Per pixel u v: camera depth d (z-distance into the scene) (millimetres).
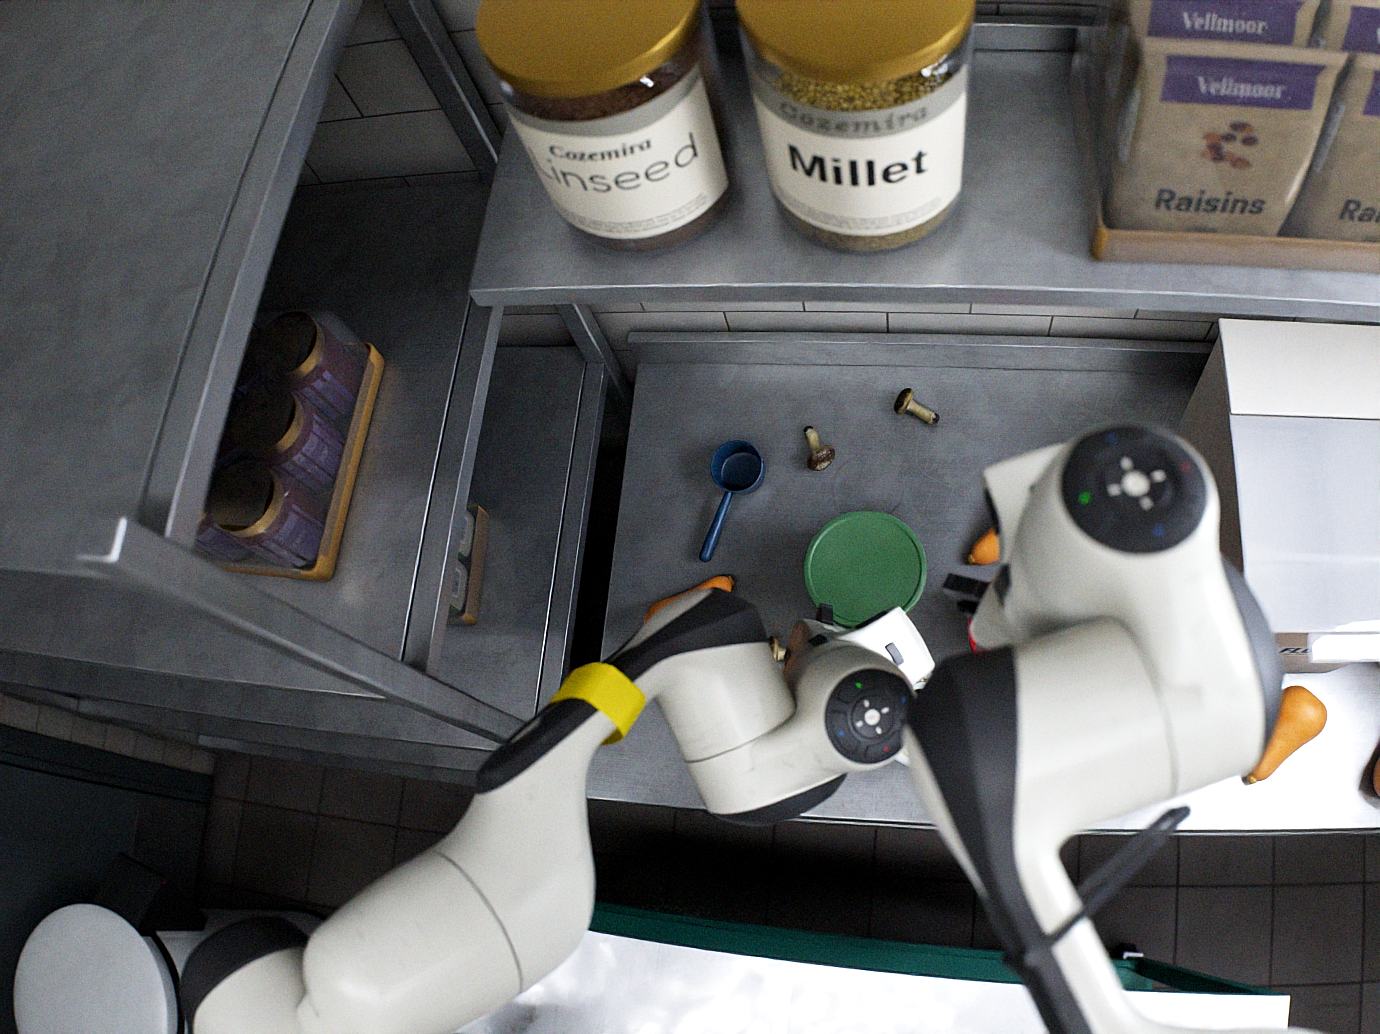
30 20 754
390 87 930
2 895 1579
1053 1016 415
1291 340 983
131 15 718
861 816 1144
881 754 720
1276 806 1060
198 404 560
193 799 2167
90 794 1837
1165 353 1215
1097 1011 408
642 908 1830
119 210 633
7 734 1623
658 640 742
